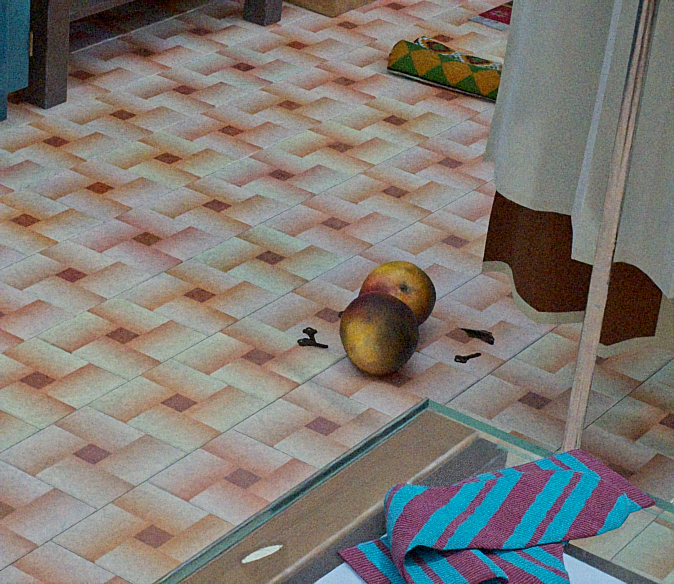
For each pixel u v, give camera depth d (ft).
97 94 13.446
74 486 9.196
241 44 14.552
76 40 14.317
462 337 10.840
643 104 8.606
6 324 10.499
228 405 9.970
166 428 9.721
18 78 12.621
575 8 8.594
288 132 13.167
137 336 10.514
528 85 8.833
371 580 3.936
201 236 11.653
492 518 4.157
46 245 11.364
